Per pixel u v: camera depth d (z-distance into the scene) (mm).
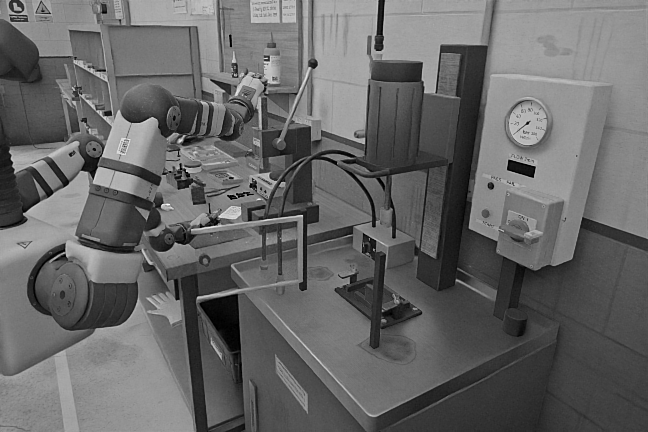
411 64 985
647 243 933
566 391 1150
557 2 1000
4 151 739
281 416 1276
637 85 898
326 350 1056
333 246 1546
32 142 6280
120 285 704
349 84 1686
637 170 925
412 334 1118
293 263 1448
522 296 1211
